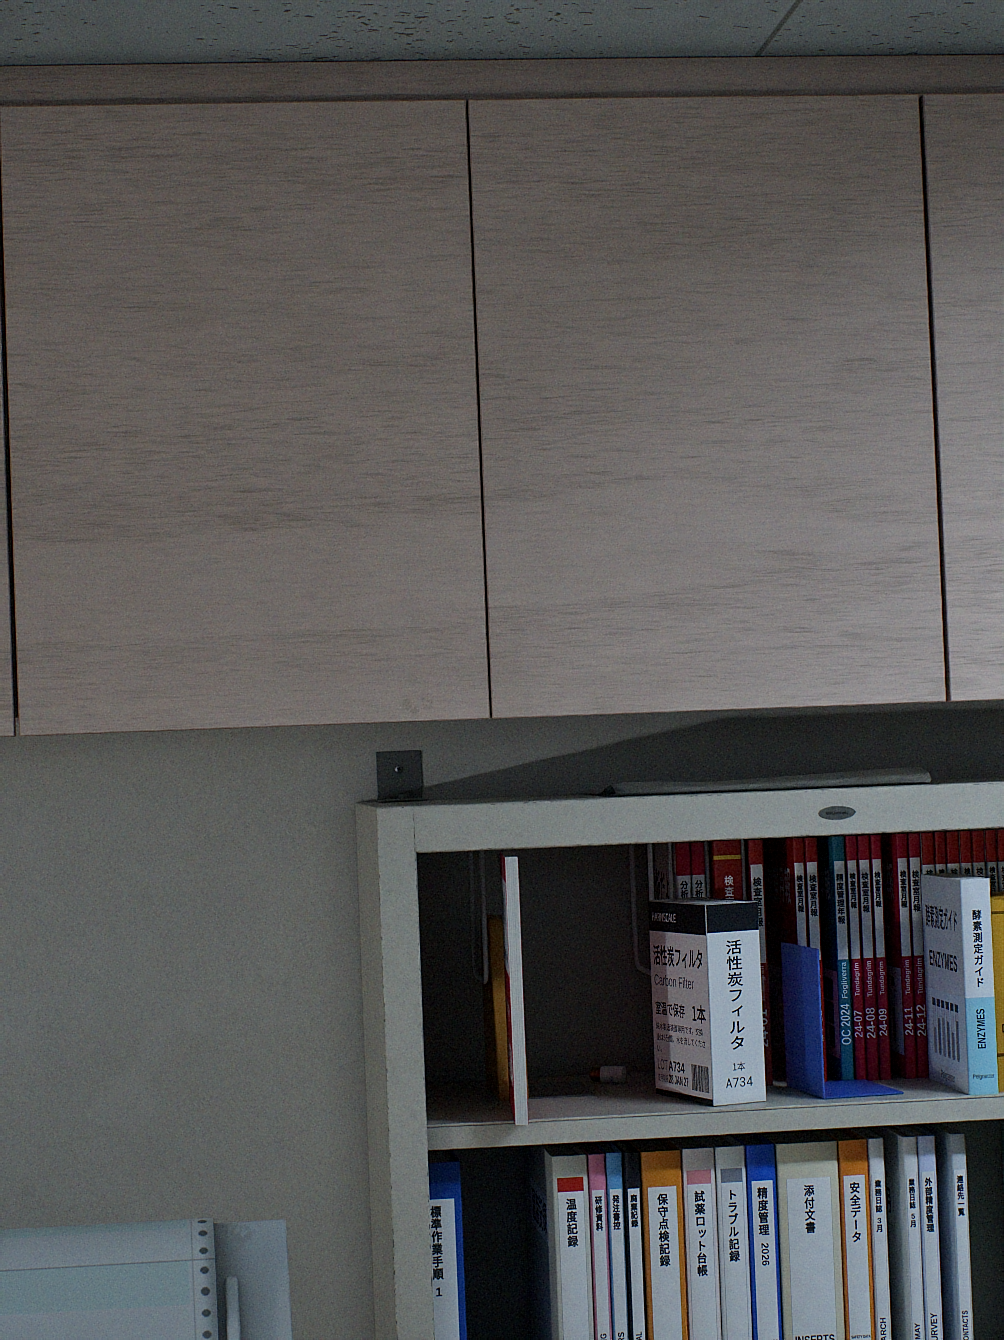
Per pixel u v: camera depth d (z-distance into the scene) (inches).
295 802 117.10
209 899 116.57
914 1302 106.17
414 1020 102.16
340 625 100.23
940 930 108.79
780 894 113.97
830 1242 105.96
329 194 100.76
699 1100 106.04
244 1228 62.44
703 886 110.87
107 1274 60.68
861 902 111.53
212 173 100.33
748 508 101.97
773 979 116.03
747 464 102.02
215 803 116.75
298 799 117.12
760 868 111.17
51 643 99.12
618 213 101.86
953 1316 107.03
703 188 102.23
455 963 117.09
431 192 101.15
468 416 101.00
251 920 116.73
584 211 101.72
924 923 111.23
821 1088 106.04
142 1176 115.86
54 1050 115.67
